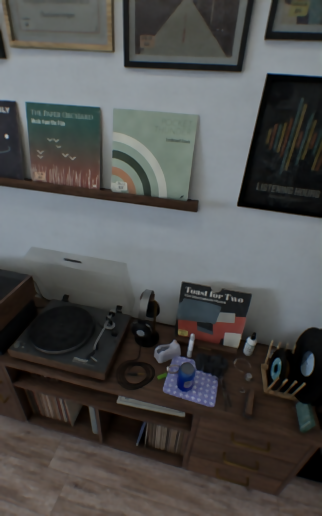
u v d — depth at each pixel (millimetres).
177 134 977
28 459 1483
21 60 979
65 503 1335
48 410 1456
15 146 1127
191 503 1361
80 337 1210
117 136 1024
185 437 1272
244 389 1136
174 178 1038
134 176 1068
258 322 1359
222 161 1004
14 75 1011
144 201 1074
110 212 1223
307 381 1039
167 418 1191
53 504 1329
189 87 905
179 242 1223
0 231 1434
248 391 1097
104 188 1163
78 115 1025
